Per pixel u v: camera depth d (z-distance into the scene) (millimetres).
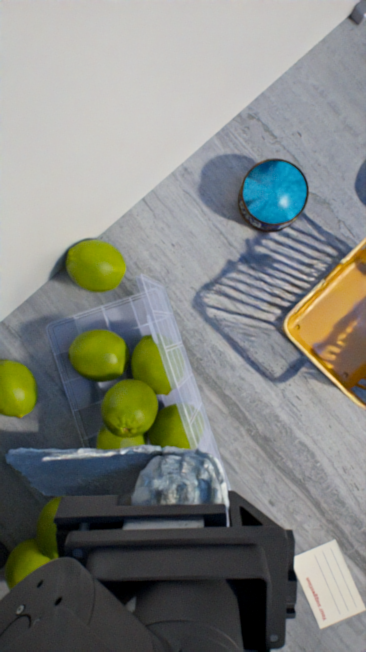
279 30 508
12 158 346
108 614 154
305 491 621
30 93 303
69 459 333
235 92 564
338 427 622
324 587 616
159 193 635
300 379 625
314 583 616
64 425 629
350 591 615
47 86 309
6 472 628
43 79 301
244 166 634
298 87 635
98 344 563
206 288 630
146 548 236
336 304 623
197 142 612
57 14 266
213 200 633
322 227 630
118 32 317
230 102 579
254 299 629
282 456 622
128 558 230
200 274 631
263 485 622
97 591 157
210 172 634
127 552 234
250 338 627
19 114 312
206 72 462
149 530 241
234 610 224
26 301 634
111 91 368
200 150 635
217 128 624
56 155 387
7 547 626
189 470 304
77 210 511
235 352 627
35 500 627
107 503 261
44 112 329
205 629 201
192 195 634
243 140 635
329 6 558
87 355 560
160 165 582
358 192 630
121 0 294
